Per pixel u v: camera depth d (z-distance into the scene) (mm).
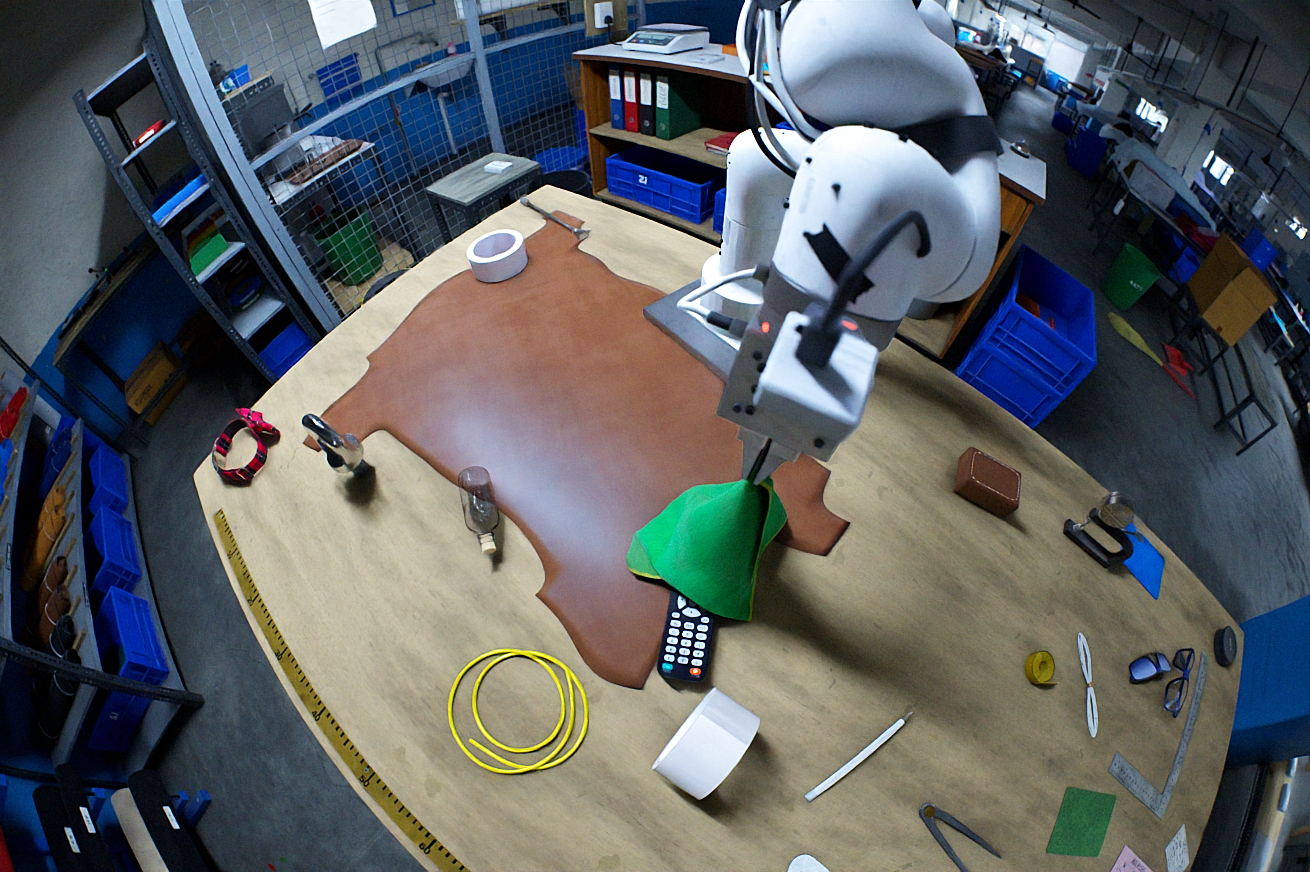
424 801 352
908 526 507
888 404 593
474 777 371
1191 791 274
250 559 467
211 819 784
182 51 382
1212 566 1266
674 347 631
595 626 451
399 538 493
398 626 443
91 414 1350
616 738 399
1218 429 1681
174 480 1460
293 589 453
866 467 545
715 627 455
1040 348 1273
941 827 338
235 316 1305
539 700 415
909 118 172
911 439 566
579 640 444
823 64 154
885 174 151
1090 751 352
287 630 427
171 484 1448
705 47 1523
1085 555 481
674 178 1879
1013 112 5028
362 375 617
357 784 351
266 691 1081
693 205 1946
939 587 470
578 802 366
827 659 437
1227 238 1350
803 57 158
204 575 1253
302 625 432
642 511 513
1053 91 9528
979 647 434
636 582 474
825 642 445
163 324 1662
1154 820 273
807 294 202
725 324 262
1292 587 1101
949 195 158
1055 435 1617
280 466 538
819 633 450
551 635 448
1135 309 2228
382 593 460
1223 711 322
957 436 571
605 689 423
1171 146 2228
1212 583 1223
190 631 1133
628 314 663
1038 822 320
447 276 726
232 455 547
